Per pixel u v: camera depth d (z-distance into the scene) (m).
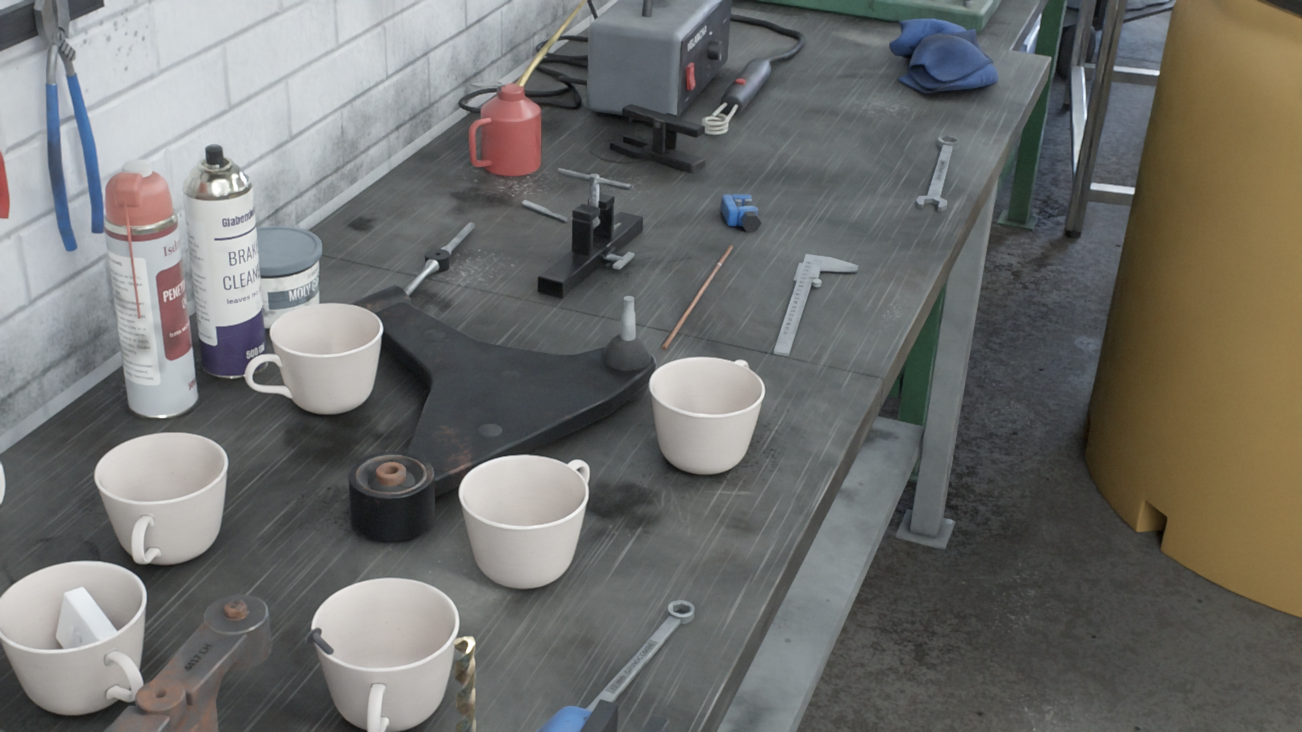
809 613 2.395
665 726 0.940
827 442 1.531
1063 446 3.205
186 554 1.314
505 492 1.354
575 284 1.783
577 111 2.249
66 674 1.128
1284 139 2.479
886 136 2.215
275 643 1.248
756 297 1.784
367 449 1.489
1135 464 2.928
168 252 1.445
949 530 2.930
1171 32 2.764
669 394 1.500
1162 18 5.677
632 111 2.101
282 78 1.822
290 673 1.219
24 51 1.421
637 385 1.556
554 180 2.039
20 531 1.359
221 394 1.561
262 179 1.828
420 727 1.174
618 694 1.209
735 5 2.830
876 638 2.666
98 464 1.312
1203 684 2.599
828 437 1.539
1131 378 2.914
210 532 1.321
